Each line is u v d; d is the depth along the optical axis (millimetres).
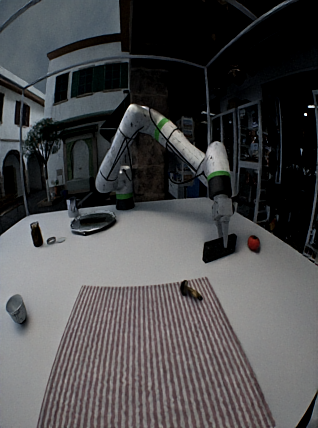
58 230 711
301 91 1564
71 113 6226
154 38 1107
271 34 727
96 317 281
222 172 482
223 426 77
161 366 193
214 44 931
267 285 317
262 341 185
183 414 113
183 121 1766
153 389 155
